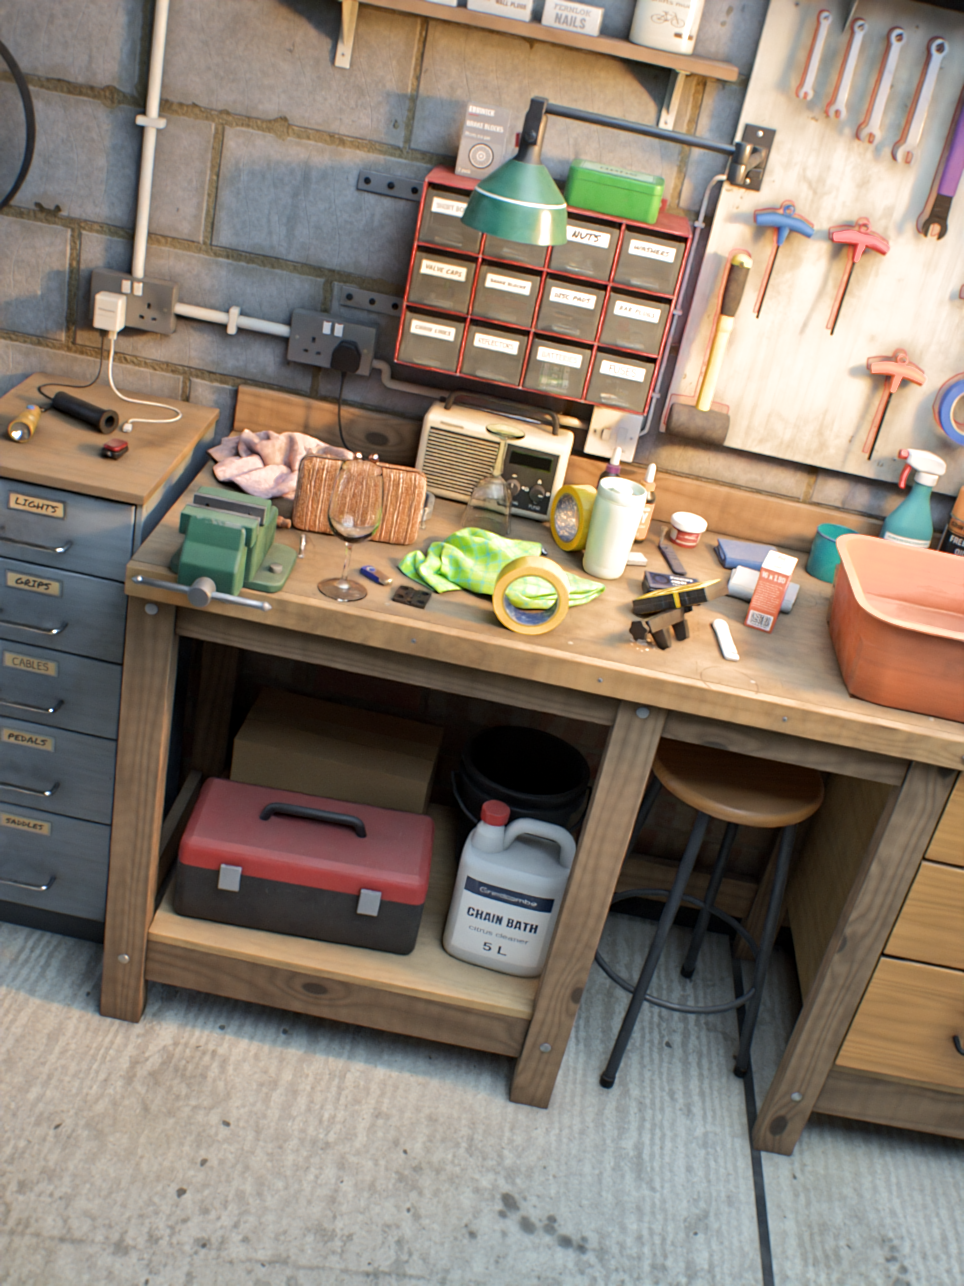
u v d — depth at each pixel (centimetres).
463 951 234.7
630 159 220.6
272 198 227.9
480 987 231.2
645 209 209.8
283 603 192.9
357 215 228.1
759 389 232.3
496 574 208.9
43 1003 235.5
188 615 199.0
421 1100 233.5
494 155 215.4
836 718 194.2
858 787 241.7
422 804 248.7
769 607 211.7
